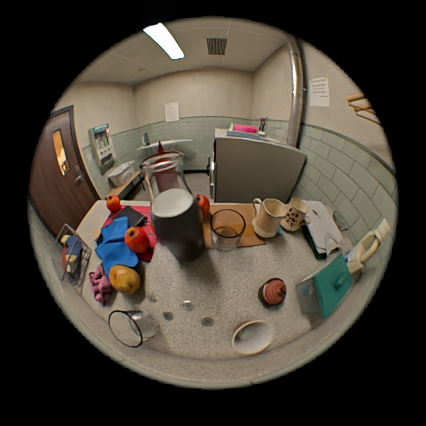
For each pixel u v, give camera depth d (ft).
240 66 2.513
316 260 0.655
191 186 6.947
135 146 5.968
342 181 0.940
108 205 0.992
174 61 1.817
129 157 5.594
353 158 0.562
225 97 4.561
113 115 2.911
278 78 1.591
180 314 0.445
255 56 1.280
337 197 1.099
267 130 3.779
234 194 2.776
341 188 0.982
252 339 0.254
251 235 0.954
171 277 0.661
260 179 2.442
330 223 0.850
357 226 0.558
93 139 2.135
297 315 0.323
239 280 0.660
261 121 4.038
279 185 2.521
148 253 0.783
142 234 0.734
